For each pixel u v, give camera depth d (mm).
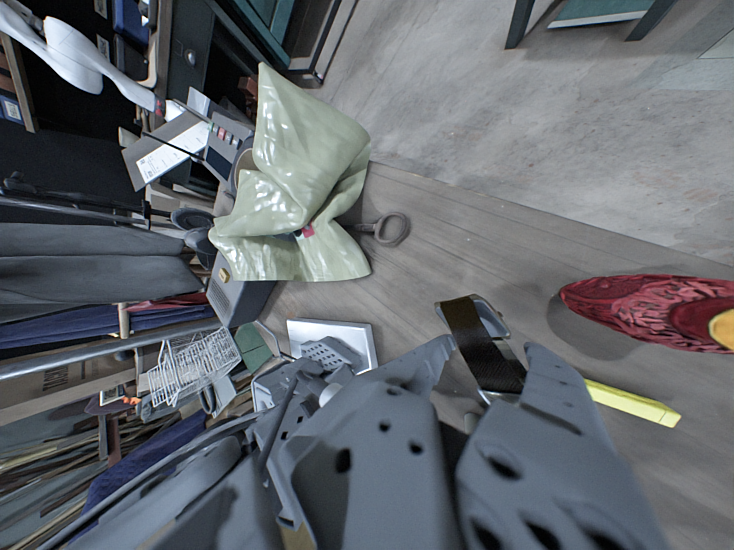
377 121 1051
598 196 601
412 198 149
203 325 437
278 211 182
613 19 544
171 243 531
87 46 628
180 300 880
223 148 271
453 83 820
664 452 87
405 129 960
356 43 1100
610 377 95
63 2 859
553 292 105
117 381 1005
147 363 979
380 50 1013
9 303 303
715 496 80
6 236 340
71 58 629
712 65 478
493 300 122
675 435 85
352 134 143
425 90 890
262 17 1038
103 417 1737
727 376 76
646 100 538
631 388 91
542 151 670
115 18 853
